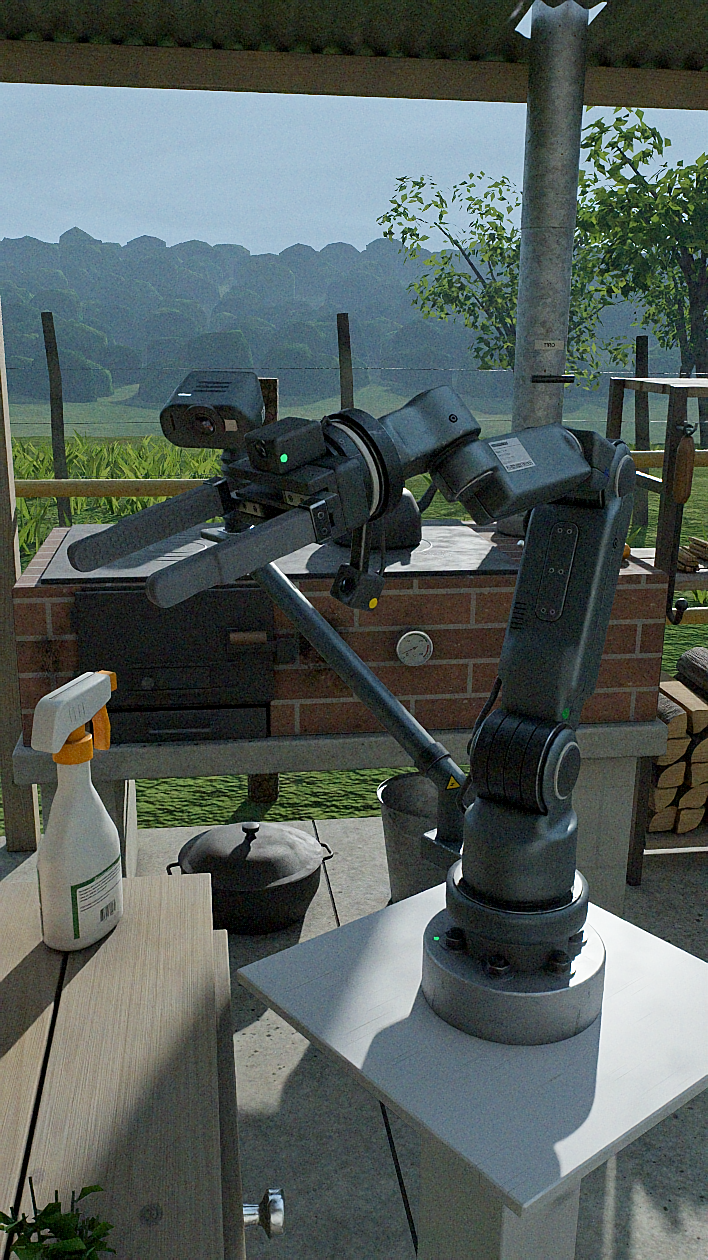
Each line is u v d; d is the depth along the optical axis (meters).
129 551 0.625
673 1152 1.874
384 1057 0.810
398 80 2.530
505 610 2.211
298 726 2.218
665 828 2.787
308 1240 1.686
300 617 1.044
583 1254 1.666
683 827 2.778
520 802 0.818
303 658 2.179
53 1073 0.769
